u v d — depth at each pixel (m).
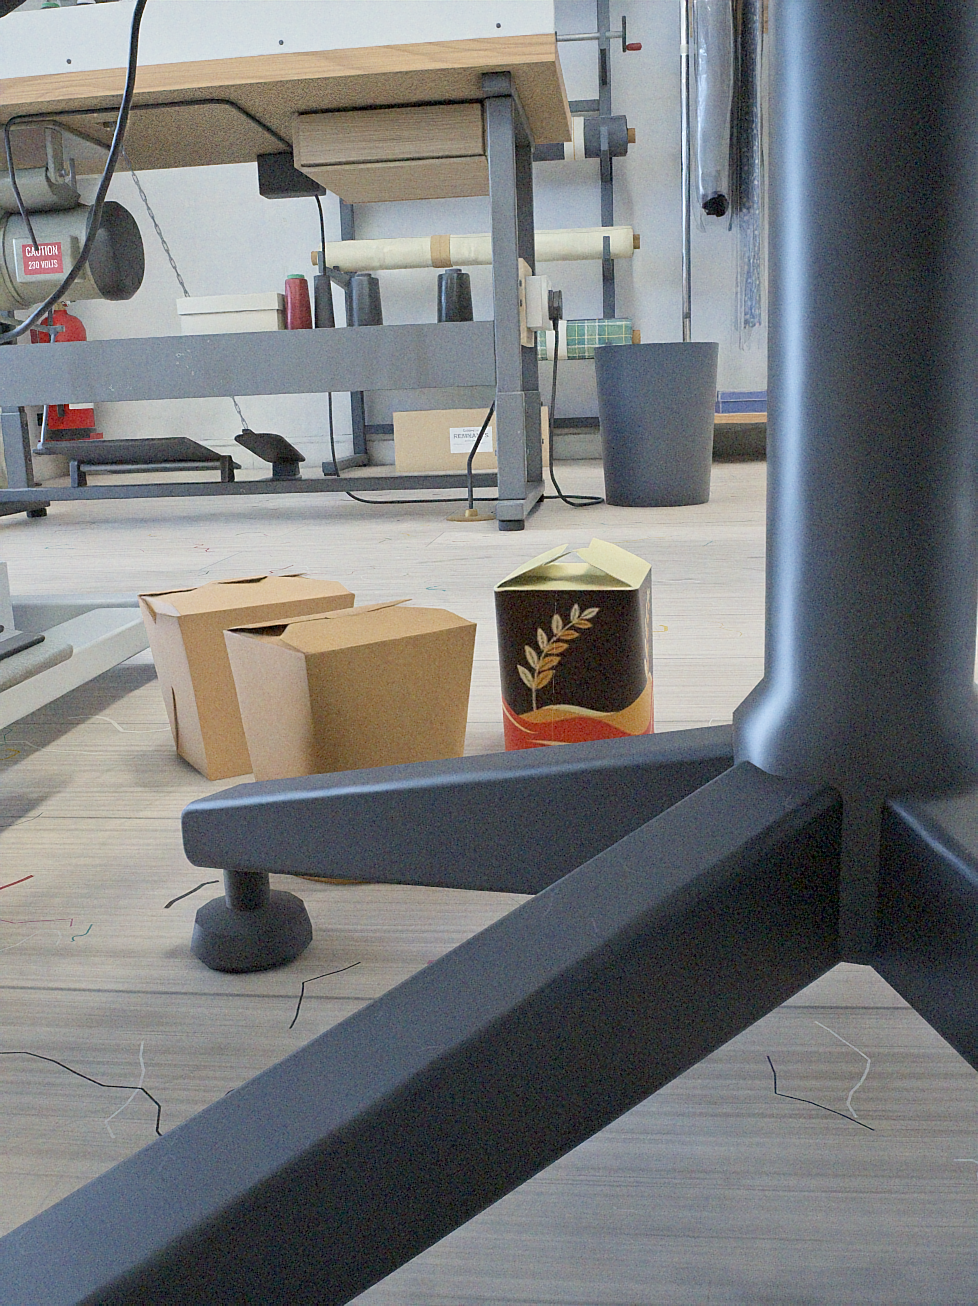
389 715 0.522
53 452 2.112
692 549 1.575
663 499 2.133
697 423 2.115
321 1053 0.229
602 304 3.598
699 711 0.793
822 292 0.263
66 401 1.933
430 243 3.378
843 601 0.274
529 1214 0.312
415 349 1.853
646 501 2.139
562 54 3.452
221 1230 0.195
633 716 0.663
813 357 0.267
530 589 0.645
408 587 1.350
